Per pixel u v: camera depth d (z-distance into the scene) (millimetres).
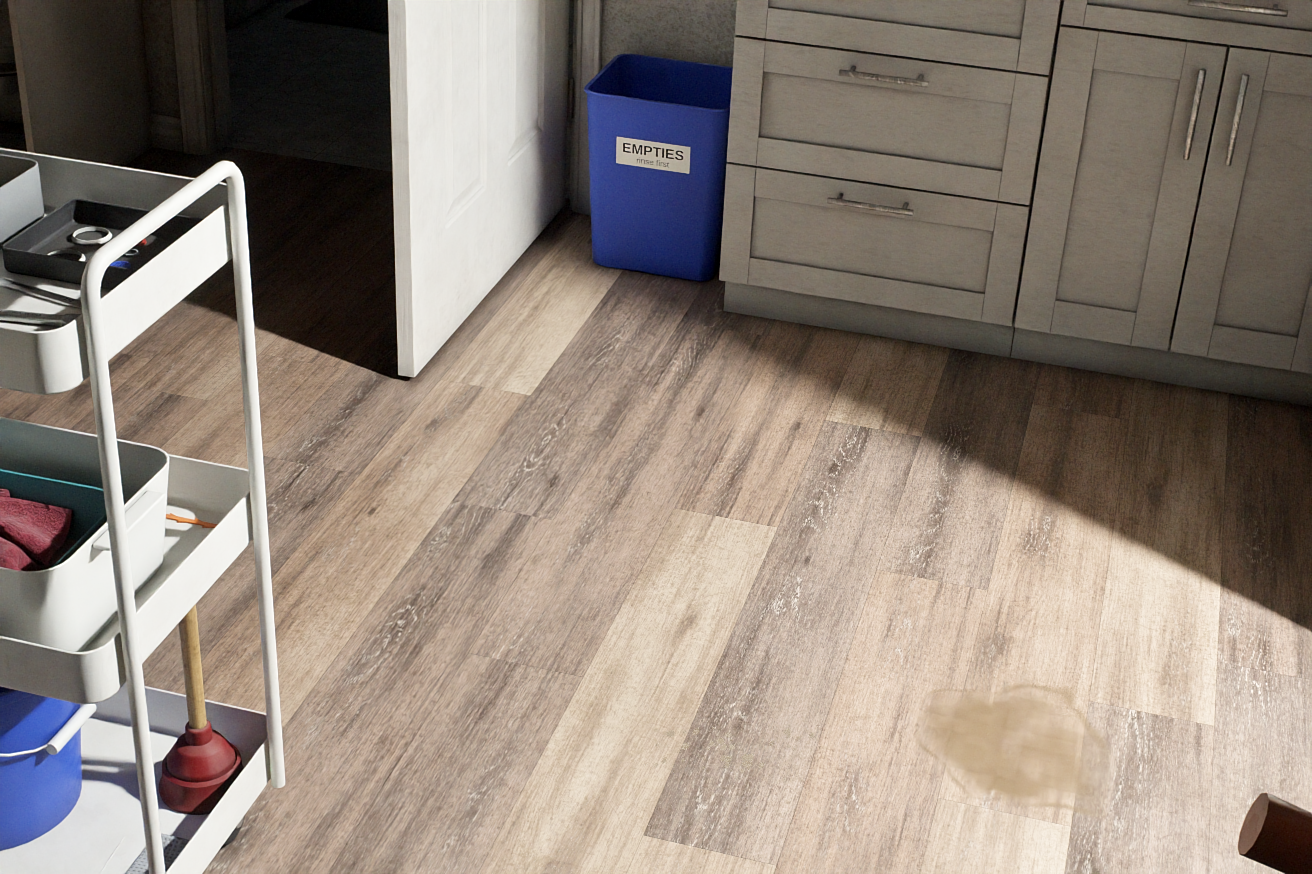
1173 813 2624
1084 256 3615
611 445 3447
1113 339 3669
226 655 2847
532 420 3516
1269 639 3000
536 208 4174
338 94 5005
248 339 2140
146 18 4472
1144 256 3582
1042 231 3607
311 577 3036
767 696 2815
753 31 3580
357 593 3003
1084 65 3436
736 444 3470
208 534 2292
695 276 4069
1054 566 3158
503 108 3843
